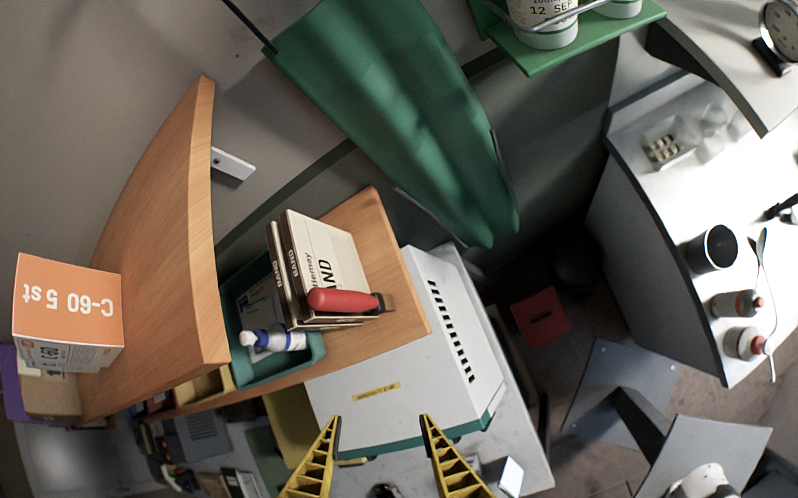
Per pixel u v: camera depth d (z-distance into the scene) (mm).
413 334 395
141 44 153
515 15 219
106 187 245
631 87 462
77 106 151
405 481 740
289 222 342
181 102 209
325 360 442
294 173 390
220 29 184
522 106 434
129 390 167
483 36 283
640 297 828
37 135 133
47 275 128
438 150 423
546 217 1049
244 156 325
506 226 817
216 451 963
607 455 1065
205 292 140
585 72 396
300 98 289
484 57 323
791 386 568
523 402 711
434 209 595
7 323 258
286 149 346
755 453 265
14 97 85
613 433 1077
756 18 152
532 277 1429
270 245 349
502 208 676
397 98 303
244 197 387
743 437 302
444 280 645
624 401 986
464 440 710
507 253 1320
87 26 105
